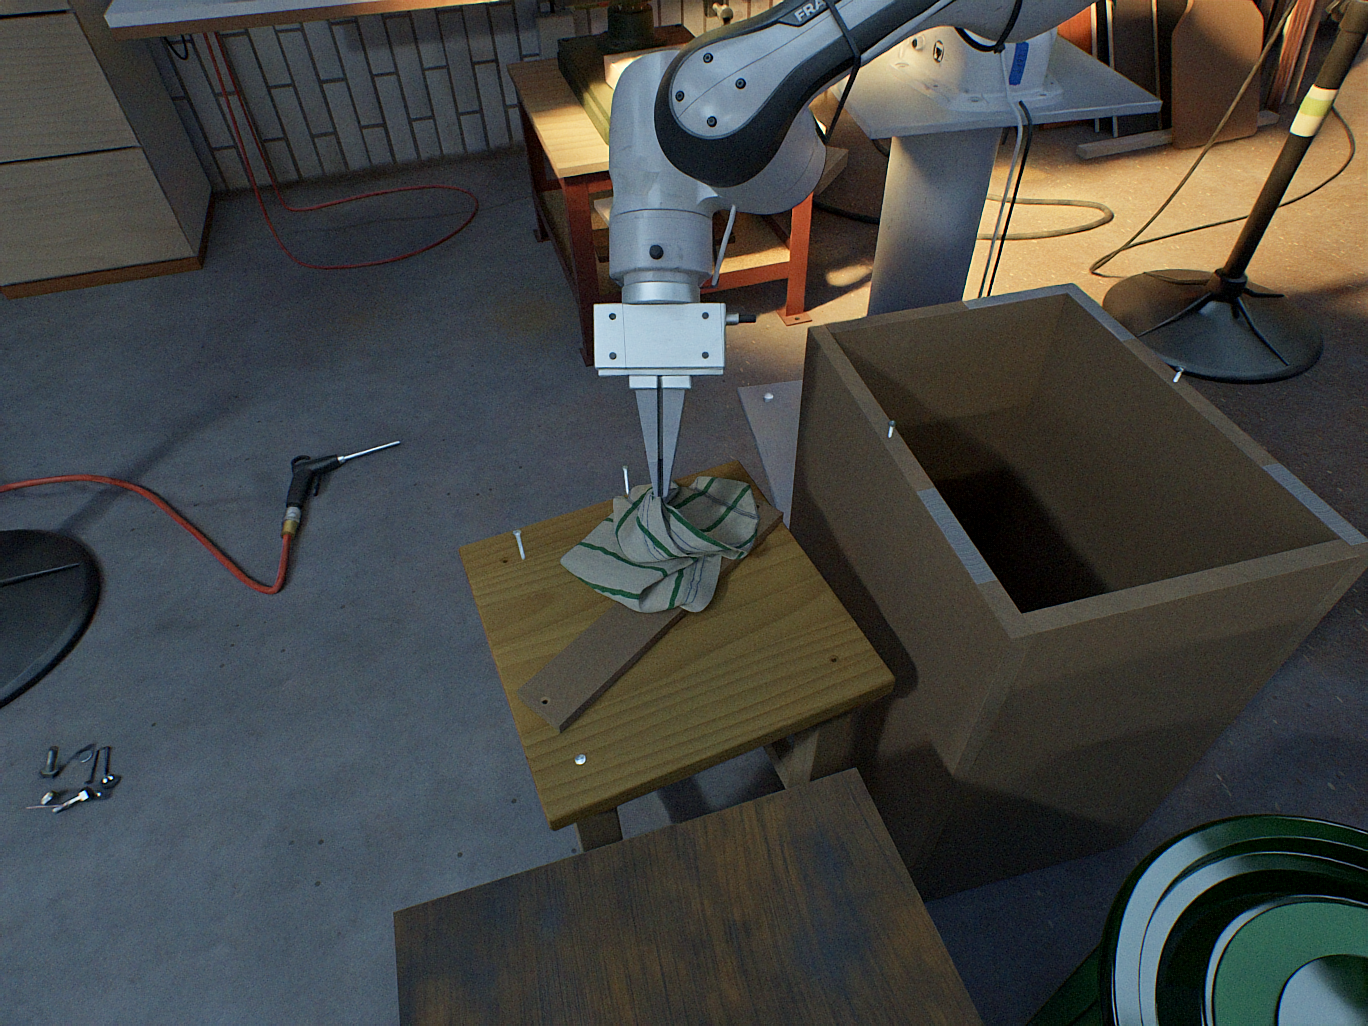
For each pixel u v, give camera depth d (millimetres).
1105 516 888
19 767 1113
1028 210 2145
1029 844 903
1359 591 1257
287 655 1228
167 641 1252
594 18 2319
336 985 916
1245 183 2216
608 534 792
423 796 1068
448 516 1422
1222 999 526
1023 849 910
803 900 542
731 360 1716
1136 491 833
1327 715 1114
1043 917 945
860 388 771
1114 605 588
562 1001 505
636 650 699
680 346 701
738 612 739
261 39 2126
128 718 1160
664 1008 501
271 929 959
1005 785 761
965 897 963
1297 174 2243
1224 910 569
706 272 703
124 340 1832
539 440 1555
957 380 926
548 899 547
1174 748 805
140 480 1507
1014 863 938
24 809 1071
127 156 1831
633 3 1640
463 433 1576
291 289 1966
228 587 1323
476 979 515
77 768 1109
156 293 1970
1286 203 2117
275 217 2233
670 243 674
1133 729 744
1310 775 1056
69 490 1494
